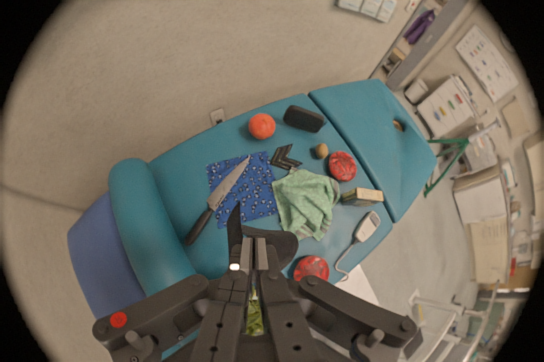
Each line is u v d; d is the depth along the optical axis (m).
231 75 0.539
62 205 0.364
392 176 0.551
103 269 0.260
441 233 1.173
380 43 0.640
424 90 1.348
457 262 1.109
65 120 0.195
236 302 0.053
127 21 0.142
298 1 0.310
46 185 0.226
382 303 0.937
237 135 0.515
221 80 0.536
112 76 0.243
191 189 0.454
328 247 0.455
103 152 0.424
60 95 0.129
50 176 0.233
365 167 0.555
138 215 0.287
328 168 0.521
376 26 0.485
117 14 0.104
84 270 0.241
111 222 0.316
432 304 0.705
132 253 0.256
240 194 0.465
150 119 0.487
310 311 0.063
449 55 0.745
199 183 0.461
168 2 0.166
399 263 1.039
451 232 1.202
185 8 0.210
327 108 0.595
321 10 0.365
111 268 0.270
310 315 0.065
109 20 0.101
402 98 1.650
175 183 0.452
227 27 0.334
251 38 0.414
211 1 0.225
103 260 0.268
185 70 0.406
